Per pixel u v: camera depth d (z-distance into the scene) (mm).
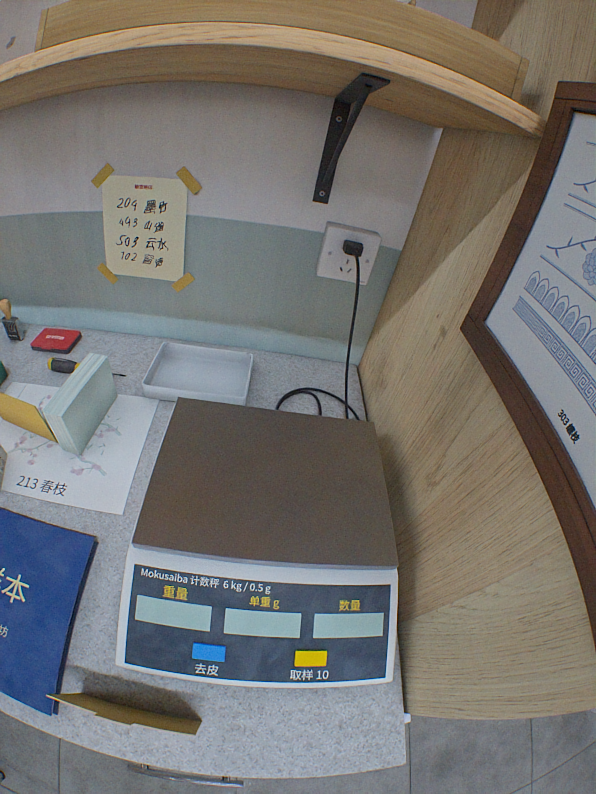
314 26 144
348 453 385
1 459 357
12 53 198
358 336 633
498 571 212
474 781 578
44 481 369
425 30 137
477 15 202
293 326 619
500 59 142
